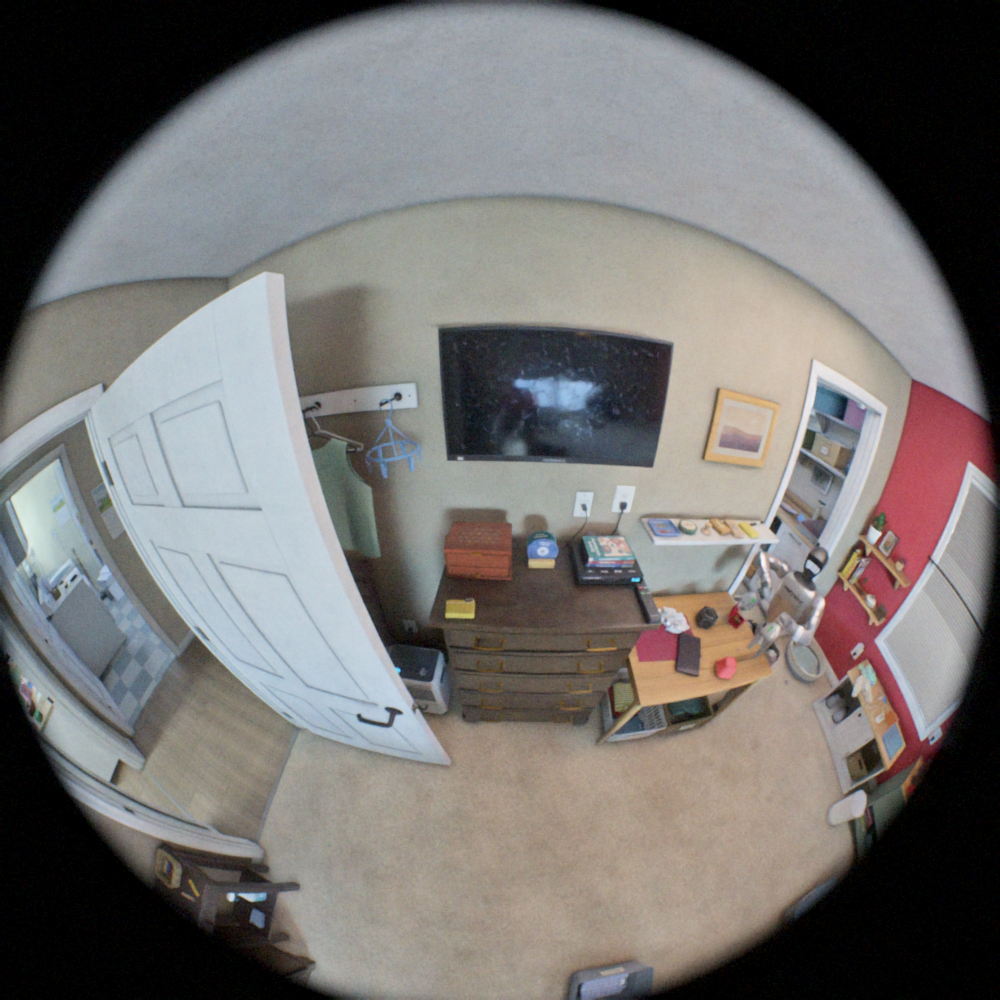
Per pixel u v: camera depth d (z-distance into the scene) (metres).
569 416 0.854
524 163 0.411
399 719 0.806
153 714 0.908
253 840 0.556
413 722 0.806
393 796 1.057
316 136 0.191
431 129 0.262
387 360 0.925
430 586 1.494
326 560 0.417
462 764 1.260
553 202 0.597
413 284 0.781
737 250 0.547
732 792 0.801
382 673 0.609
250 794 0.813
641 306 0.752
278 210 0.415
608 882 0.575
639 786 1.037
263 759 1.051
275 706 1.134
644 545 1.247
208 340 0.236
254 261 0.672
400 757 1.261
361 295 0.799
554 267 0.724
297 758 1.132
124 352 0.351
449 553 1.011
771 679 1.357
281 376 0.278
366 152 0.300
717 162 0.203
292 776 1.020
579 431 0.876
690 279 0.663
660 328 0.780
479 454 0.946
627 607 0.910
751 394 0.828
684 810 0.827
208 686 1.352
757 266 0.554
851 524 1.030
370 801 1.008
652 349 0.714
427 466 1.134
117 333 0.292
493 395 0.842
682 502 1.114
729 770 0.933
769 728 1.049
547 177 0.471
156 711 0.946
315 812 0.868
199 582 0.536
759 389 0.809
